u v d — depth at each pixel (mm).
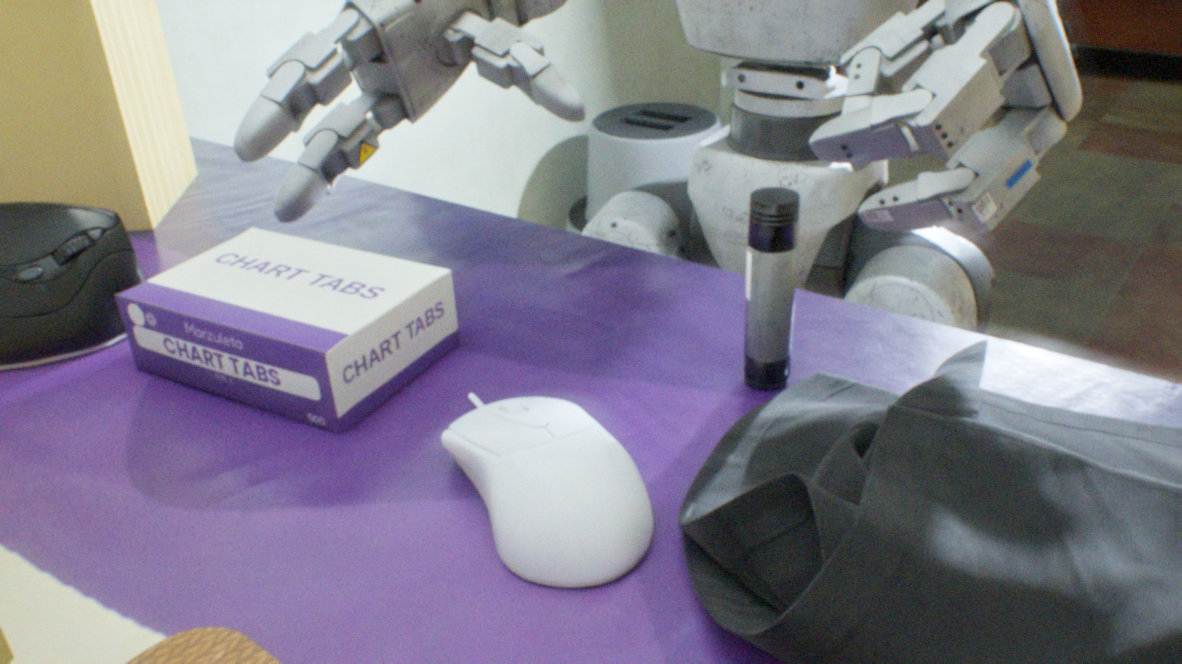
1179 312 2071
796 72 721
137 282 510
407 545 365
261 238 519
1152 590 300
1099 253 2332
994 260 2324
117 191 631
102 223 499
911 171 2852
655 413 433
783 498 321
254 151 530
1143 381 438
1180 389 431
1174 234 2404
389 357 447
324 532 374
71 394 469
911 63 474
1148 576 305
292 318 439
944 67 415
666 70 2466
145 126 643
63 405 461
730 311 512
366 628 330
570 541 336
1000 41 412
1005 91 446
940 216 468
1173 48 3400
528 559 341
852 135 432
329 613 337
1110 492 334
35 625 338
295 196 576
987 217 456
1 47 585
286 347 420
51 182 625
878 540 293
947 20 433
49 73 594
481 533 369
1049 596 295
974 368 388
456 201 1977
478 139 1982
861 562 290
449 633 326
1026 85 435
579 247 590
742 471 390
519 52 568
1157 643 283
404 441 423
